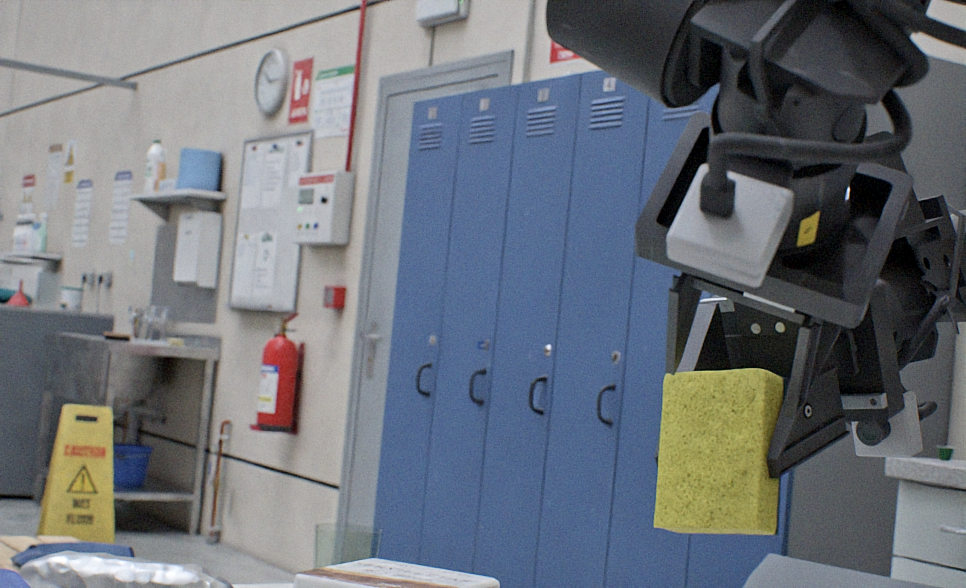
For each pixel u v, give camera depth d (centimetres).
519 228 414.4
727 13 55.0
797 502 320.0
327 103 637.6
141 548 654.6
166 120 801.5
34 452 779.0
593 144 389.0
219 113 739.4
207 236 719.2
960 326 346.1
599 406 369.4
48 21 1012.1
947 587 269.9
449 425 435.5
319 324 624.4
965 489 271.1
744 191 54.1
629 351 368.2
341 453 597.0
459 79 546.2
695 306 69.8
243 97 715.8
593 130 389.6
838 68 53.2
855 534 330.0
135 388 739.9
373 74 605.0
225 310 709.5
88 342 703.0
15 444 773.5
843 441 327.2
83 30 943.1
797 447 72.9
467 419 427.6
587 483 377.4
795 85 53.6
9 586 121.4
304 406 628.9
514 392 408.8
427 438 445.2
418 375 444.8
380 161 591.6
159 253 790.7
